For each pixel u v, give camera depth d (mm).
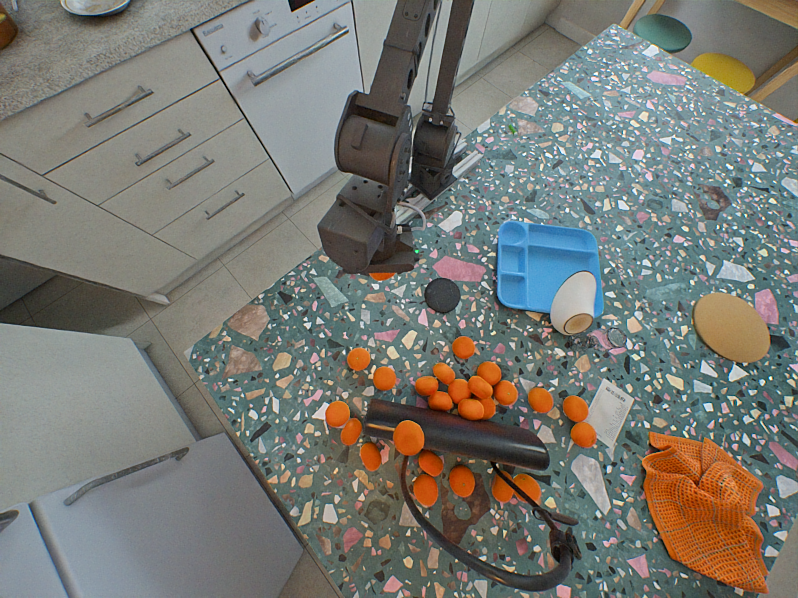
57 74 625
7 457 609
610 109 874
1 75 619
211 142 983
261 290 1399
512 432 486
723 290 678
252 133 1065
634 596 488
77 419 781
